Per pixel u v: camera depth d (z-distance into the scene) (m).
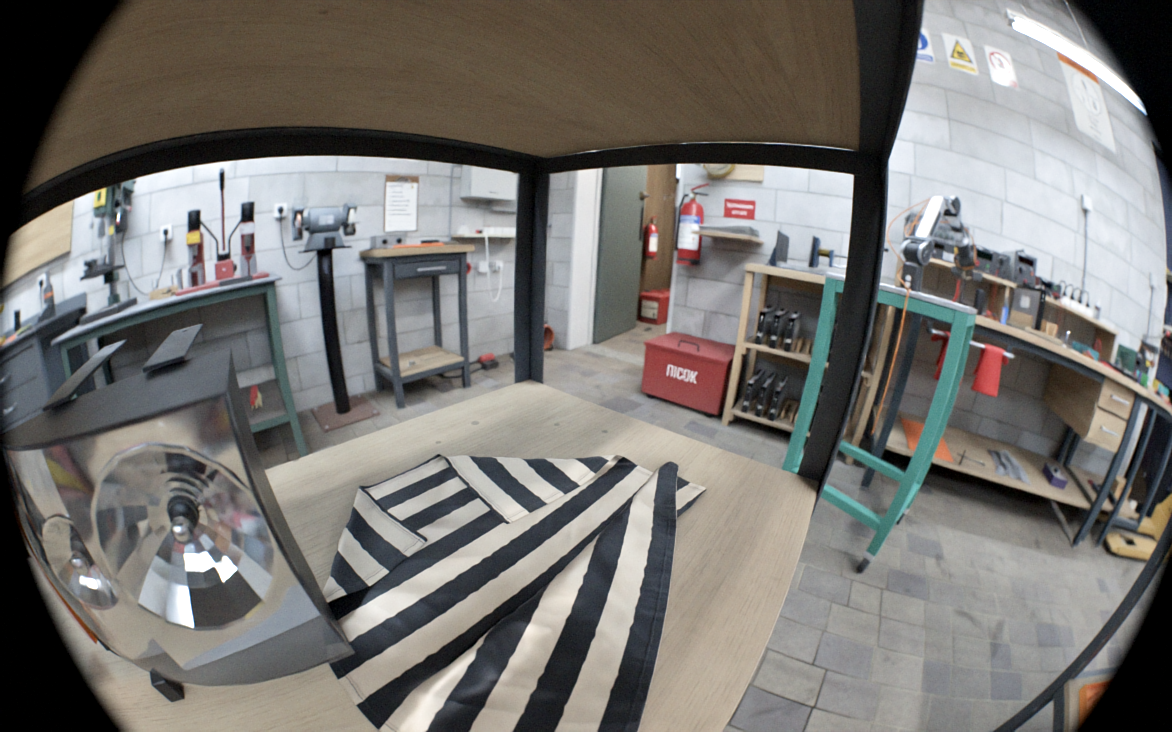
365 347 1.948
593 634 0.227
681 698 0.174
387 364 1.924
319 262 1.420
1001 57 0.590
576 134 0.427
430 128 0.369
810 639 0.694
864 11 0.089
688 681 0.187
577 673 0.194
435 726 0.137
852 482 1.379
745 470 0.448
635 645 0.218
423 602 0.233
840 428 0.383
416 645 0.194
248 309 1.309
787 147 0.351
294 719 0.100
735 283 2.130
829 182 1.626
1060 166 0.599
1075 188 0.558
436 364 1.981
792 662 0.638
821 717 0.465
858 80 0.164
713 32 0.160
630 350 3.184
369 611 0.210
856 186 0.318
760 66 0.191
